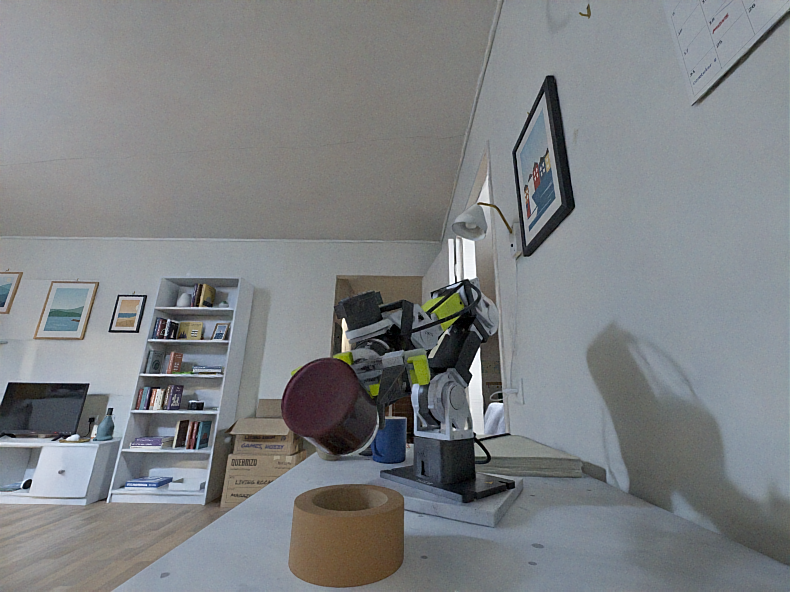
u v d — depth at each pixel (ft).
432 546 1.162
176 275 11.965
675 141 1.641
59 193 9.640
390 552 0.986
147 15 5.002
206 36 5.278
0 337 11.415
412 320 1.655
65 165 8.418
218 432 9.599
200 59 5.646
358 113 6.670
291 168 8.355
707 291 1.457
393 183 8.878
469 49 5.397
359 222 10.954
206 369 10.119
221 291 11.651
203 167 8.383
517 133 3.982
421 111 6.595
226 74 5.903
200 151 7.822
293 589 0.898
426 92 6.178
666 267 1.686
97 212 10.642
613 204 2.122
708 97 1.467
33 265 12.158
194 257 12.156
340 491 1.233
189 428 10.386
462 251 8.419
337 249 12.163
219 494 9.700
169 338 10.475
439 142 7.400
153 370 10.315
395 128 7.030
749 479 1.275
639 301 1.876
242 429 9.095
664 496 1.685
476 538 1.233
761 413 1.235
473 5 4.789
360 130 7.101
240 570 0.988
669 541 1.244
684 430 1.568
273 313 11.512
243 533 1.241
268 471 8.999
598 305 2.271
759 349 1.243
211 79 6.004
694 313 1.521
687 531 1.341
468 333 2.029
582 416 2.459
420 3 4.776
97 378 10.974
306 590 0.894
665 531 1.335
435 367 1.926
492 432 7.741
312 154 7.847
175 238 12.306
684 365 1.572
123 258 12.185
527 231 3.467
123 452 9.467
